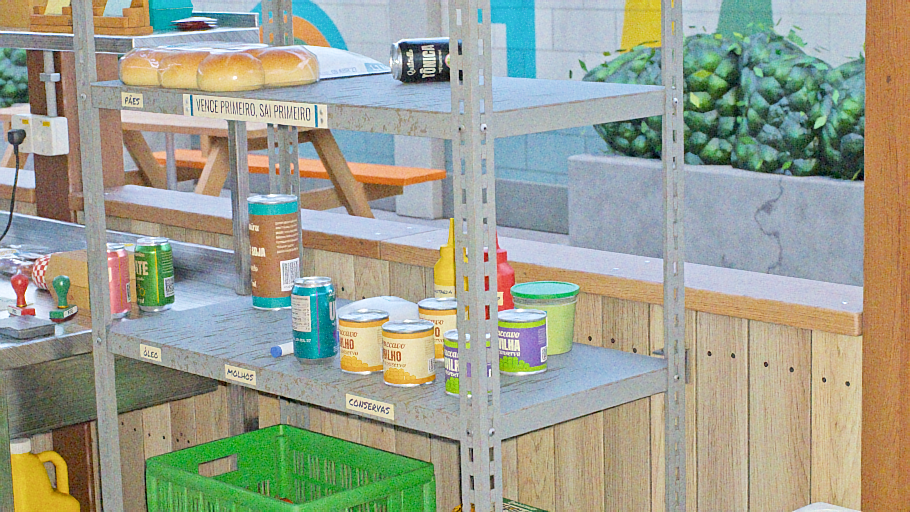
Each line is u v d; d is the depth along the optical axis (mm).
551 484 3064
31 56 3977
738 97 7774
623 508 2955
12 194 3981
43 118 3905
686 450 2846
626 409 2920
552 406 2563
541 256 3056
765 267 7585
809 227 7403
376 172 8269
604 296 2919
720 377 2779
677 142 2684
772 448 2729
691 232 7833
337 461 3249
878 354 2561
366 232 3338
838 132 7199
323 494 3290
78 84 3026
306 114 2628
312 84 2889
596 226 8209
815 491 2683
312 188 10594
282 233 3174
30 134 3949
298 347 2794
